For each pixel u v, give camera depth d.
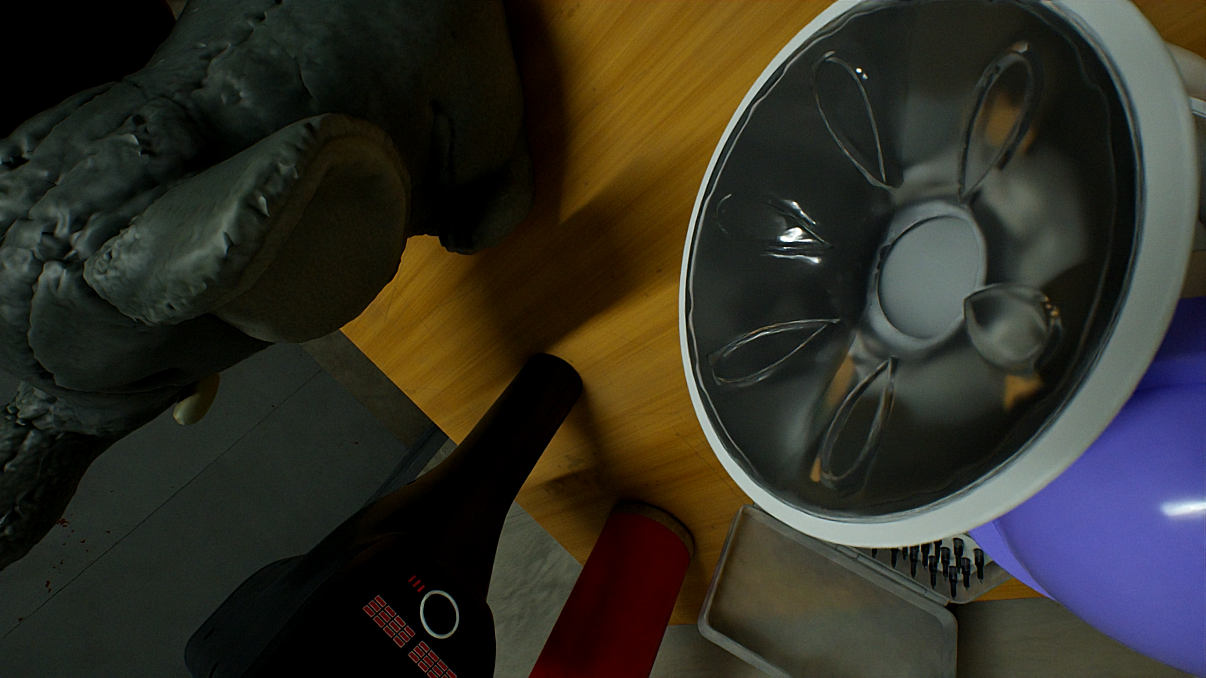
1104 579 0.094
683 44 0.255
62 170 0.176
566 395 0.391
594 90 0.285
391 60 0.213
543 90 0.297
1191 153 0.063
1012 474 0.074
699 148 0.278
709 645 0.517
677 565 0.426
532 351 0.413
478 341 0.433
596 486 0.470
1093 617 0.101
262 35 0.196
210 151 0.188
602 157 0.303
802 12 0.229
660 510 0.445
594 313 0.367
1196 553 0.085
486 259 0.382
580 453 0.455
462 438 0.520
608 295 0.354
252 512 1.373
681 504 0.435
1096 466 0.093
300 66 0.198
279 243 0.163
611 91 0.281
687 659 0.523
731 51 0.248
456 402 0.492
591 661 0.361
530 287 0.379
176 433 1.349
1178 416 0.088
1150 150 0.066
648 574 0.408
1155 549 0.088
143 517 1.252
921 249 0.132
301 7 0.199
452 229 0.300
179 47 0.196
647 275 0.333
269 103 0.195
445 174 0.267
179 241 0.154
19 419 0.225
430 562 0.264
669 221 0.307
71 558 1.163
